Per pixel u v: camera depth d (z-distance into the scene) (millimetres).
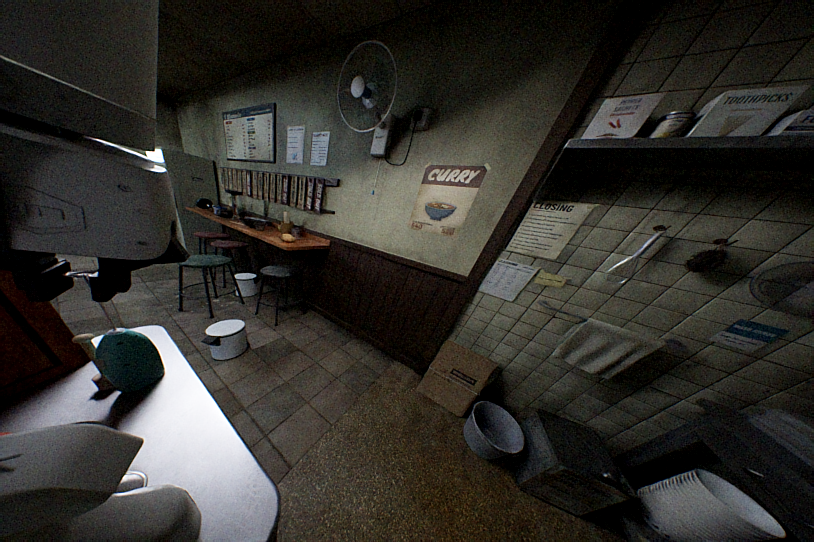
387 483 728
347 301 1501
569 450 721
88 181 115
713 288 575
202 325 1338
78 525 83
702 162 504
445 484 757
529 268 804
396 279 1191
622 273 667
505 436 921
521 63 661
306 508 631
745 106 434
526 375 932
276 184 1582
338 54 1000
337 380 1119
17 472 55
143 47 104
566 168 672
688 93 512
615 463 706
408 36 814
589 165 640
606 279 692
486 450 827
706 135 468
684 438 648
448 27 737
